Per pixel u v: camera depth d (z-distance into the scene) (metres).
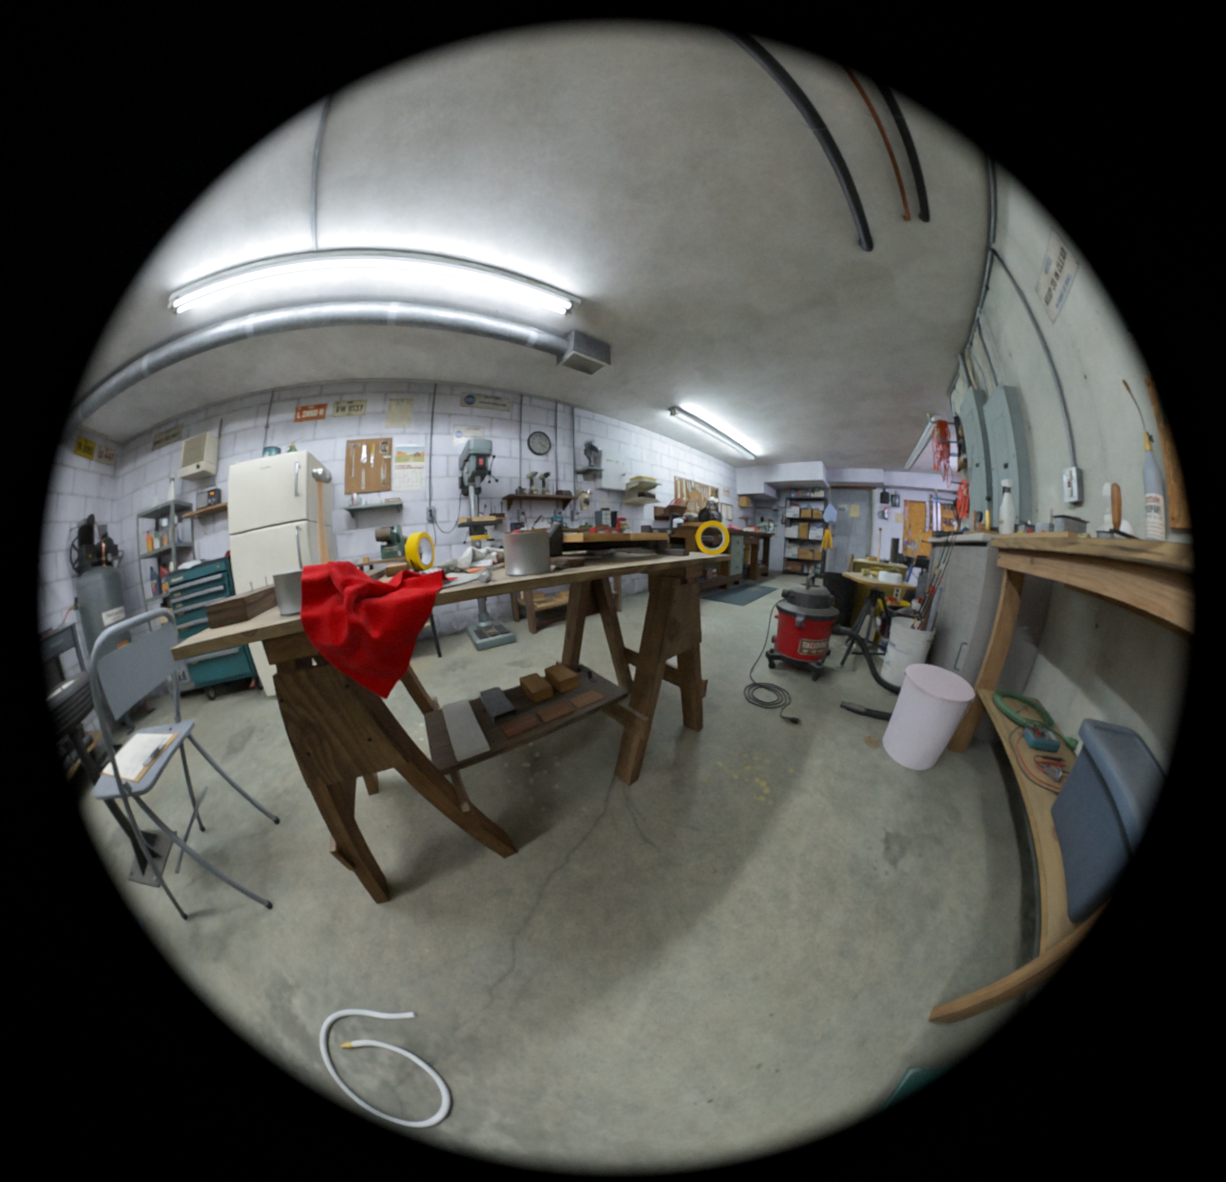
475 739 0.587
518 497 2.301
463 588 0.354
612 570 0.525
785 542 5.304
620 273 0.834
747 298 0.910
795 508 4.898
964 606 0.657
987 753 0.368
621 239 0.598
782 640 1.431
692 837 0.570
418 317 0.775
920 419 1.447
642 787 0.772
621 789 0.767
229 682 0.730
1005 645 0.353
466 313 0.917
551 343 1.323
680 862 0.497
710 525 0.827
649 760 0.895
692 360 1.690
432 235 0.357
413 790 0.649
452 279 0.633
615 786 0.780
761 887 0.380
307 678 0.224
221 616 0.138
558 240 0.581
